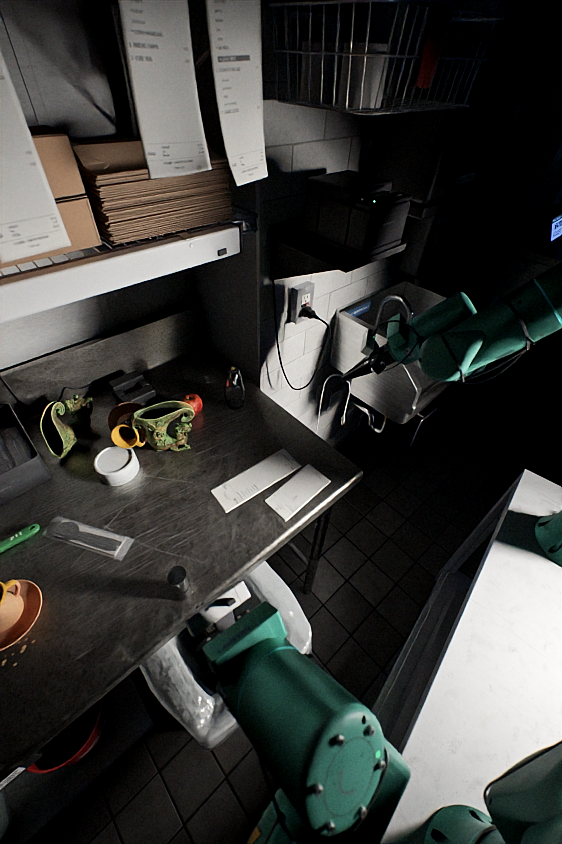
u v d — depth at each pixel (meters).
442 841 0.566
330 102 0.690
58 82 0.769
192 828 1.126
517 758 0.656
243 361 1.245
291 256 0.895
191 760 1.233
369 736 0.328
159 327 1.207
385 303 1.373
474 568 1.728
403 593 1.637
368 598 1.617
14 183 0.388
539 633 0.800
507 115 0.968
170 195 0.679
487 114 0.911
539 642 0.788
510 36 0.809
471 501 1.987
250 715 0.369
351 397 1.761
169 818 1.139
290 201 0.903
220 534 0.847
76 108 0.810
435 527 1.871
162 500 0.905
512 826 0.333
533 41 1.701
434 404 2.534
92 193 0.638
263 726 0.349
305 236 0.908
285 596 1.613
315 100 0.685
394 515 1.913
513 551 0.932
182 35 0.414
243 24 0.448
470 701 0.712
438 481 2.075
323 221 0.847
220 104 0.476
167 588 0.759
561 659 0.766
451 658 0.762
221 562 0.801
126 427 1.007
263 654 0.413
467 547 1.413
